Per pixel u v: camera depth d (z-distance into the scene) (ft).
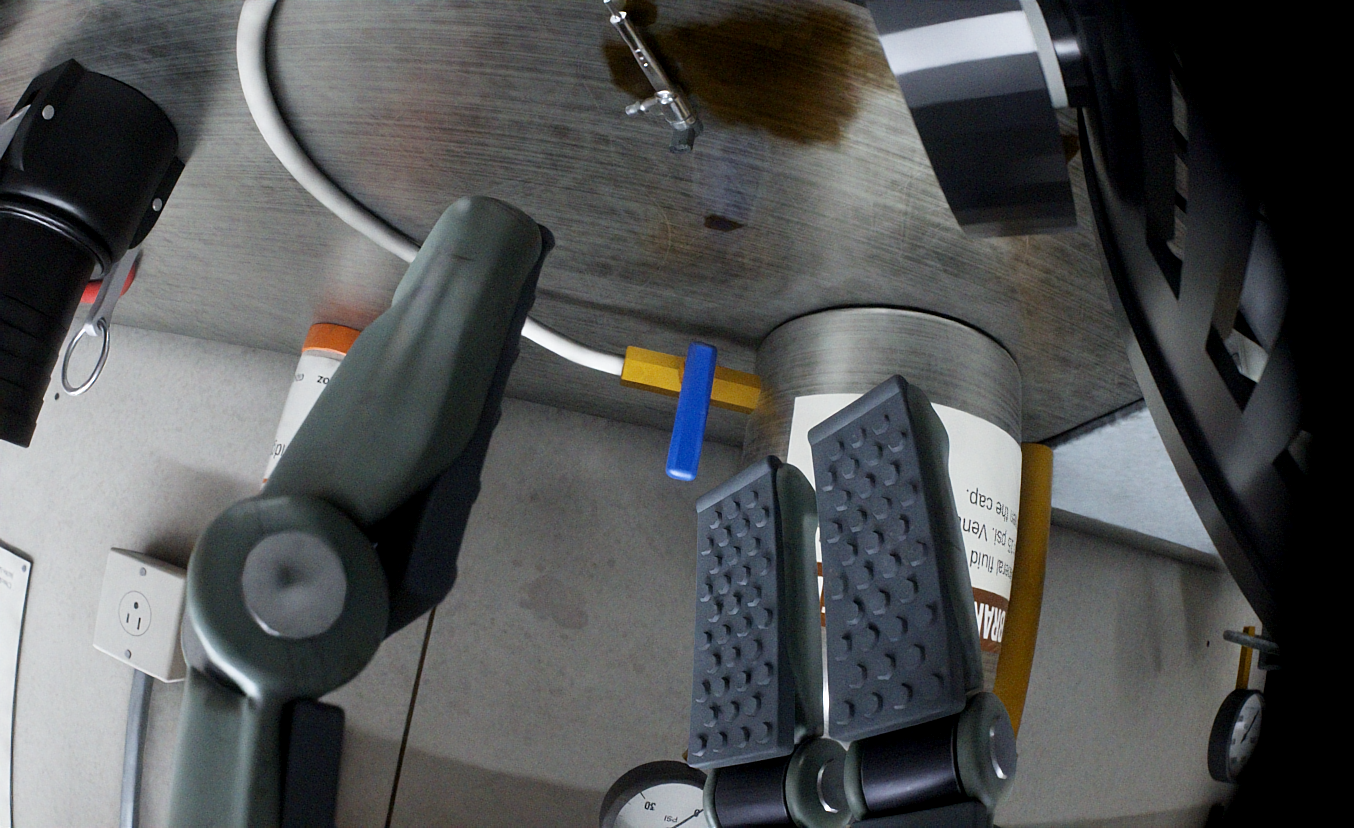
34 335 0.578
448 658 1.508
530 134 0.630
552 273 0.935
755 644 0.294
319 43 0.521
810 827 0.246
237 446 1.622
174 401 1.652
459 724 1.475
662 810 0.792
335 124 0.657
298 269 1.089
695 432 0.825
